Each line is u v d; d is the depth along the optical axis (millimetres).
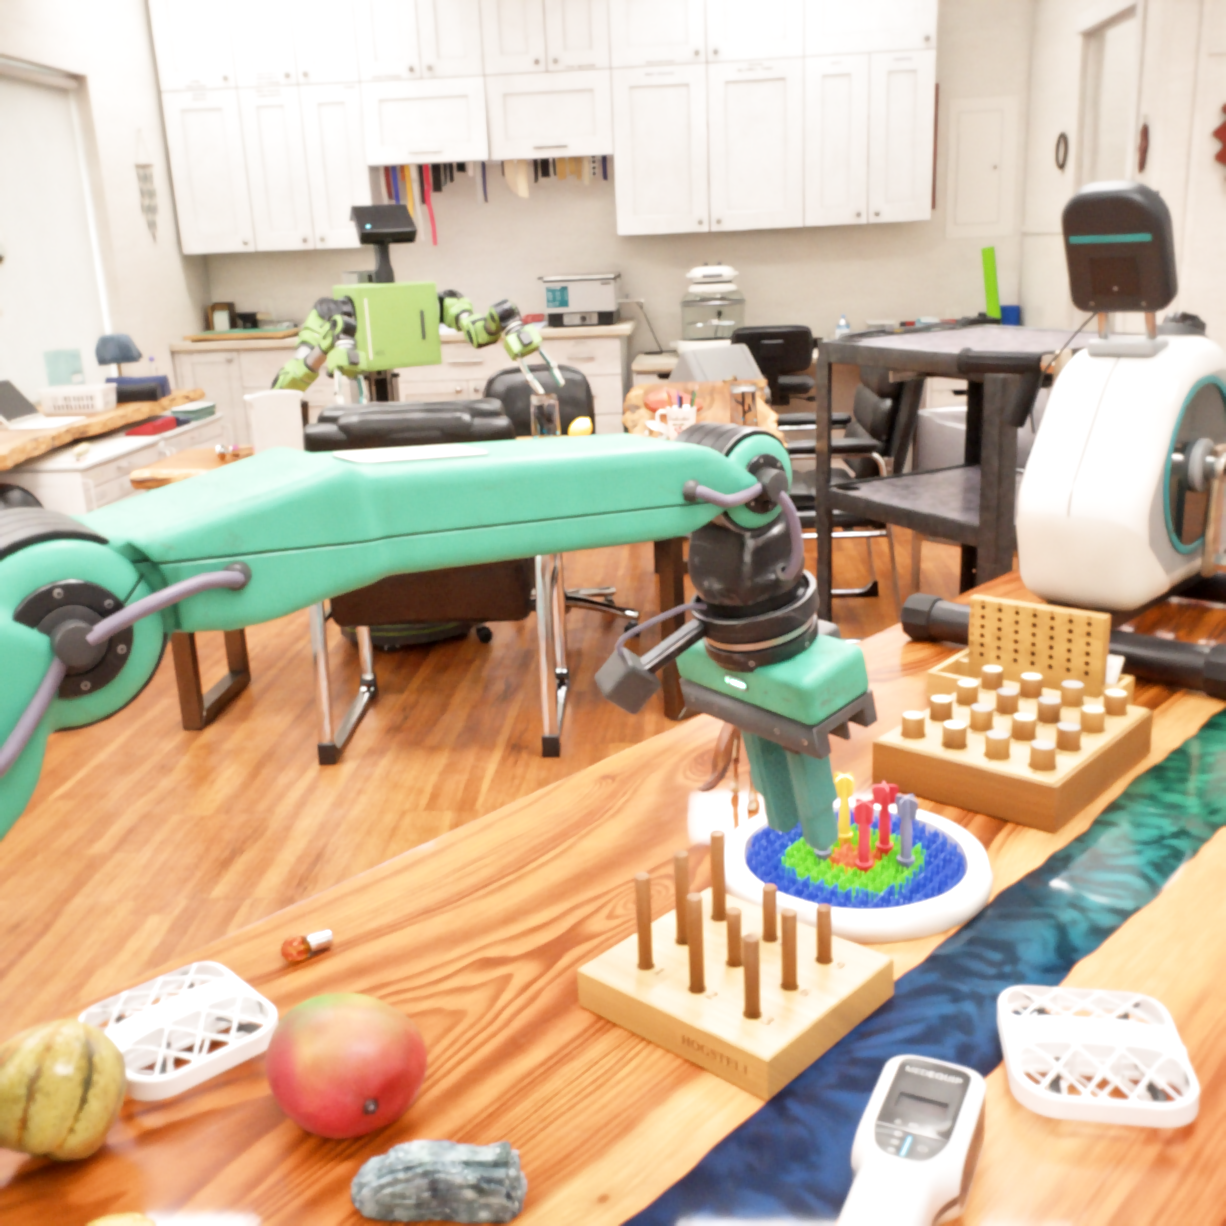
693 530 633
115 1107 879
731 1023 944
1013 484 2887
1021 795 1295
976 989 1033
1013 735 1382
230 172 6476
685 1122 894
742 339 6005
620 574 5346
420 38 6245
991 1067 938
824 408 3377
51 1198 853
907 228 6692
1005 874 1210
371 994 1063
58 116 5620
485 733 3689
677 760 1502
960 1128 794
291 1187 851
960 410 4507
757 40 6141
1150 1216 796
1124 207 1621
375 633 4424
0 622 447
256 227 6538
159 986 1046
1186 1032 970
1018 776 1295
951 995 1026
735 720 733
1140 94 4838
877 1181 748
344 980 1085
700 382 5174
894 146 6230
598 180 6736
